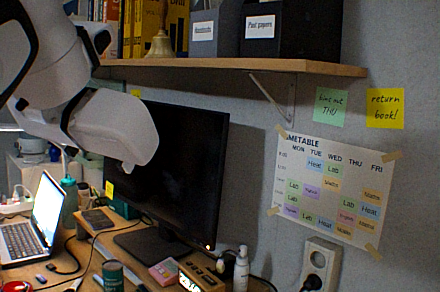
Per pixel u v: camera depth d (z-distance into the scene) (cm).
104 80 142.0
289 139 78.2
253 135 86.3
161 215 92.9
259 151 85.3
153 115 94.7
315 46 59.6
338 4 62.9
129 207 117.5
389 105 60.7
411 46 56.7
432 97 54.9
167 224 91.2
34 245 112.1
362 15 62.8
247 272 80.0
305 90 74.1
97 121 35.7
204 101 98.8
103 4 98.0
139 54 90.4
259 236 87.6
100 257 112.8
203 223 81.2
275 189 82.4
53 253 111.9
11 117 261.6
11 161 183.2
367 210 65.5
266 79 81.7
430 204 56.5
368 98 63.6
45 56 29.8
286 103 78.1
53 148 162.6
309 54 58.7
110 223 113.7
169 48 84.8
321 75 70.9
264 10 54.5
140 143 37.7
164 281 82.0
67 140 42.2
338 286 71.5
